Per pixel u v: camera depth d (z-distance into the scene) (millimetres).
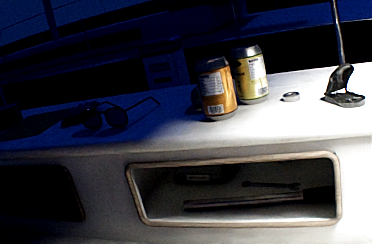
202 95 702
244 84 745
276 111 688
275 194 776
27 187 1159
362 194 605
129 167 742
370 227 620
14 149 855
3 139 965
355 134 565
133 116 880
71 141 801
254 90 743
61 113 1101
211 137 656
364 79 751
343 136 574
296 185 834
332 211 705
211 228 739
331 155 593
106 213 826
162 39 2282
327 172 854
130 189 763
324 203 739
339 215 624
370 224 618
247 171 962
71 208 974
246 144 637
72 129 896
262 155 641
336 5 1219
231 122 687
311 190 746
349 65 620
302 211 734
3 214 972
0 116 1067
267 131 618
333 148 596
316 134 586
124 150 729
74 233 894
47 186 1131
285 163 948
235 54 736
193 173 959
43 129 962
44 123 1029
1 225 1013
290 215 732
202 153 684
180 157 703
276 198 770
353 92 658
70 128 909
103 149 746
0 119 1069
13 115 1096
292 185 830
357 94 644
